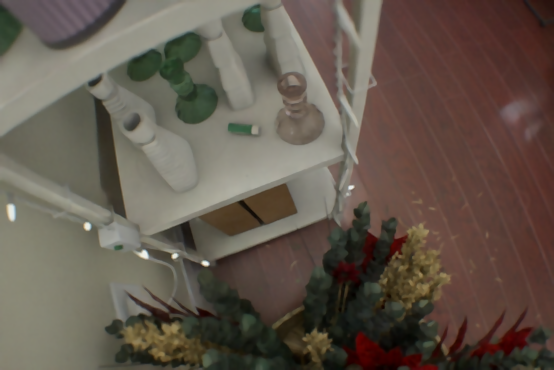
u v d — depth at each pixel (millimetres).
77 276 420
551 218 784
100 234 421
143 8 193
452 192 857
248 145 518
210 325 359
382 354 335
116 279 515
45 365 294
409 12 1037
